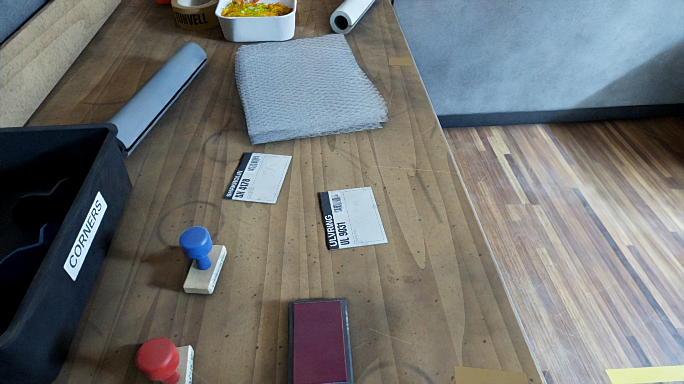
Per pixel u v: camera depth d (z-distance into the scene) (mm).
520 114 2225
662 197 1877
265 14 938
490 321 466
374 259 526
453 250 536
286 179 631
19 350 367
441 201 598
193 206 592
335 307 463
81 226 468
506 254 1656
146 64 884
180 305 481
